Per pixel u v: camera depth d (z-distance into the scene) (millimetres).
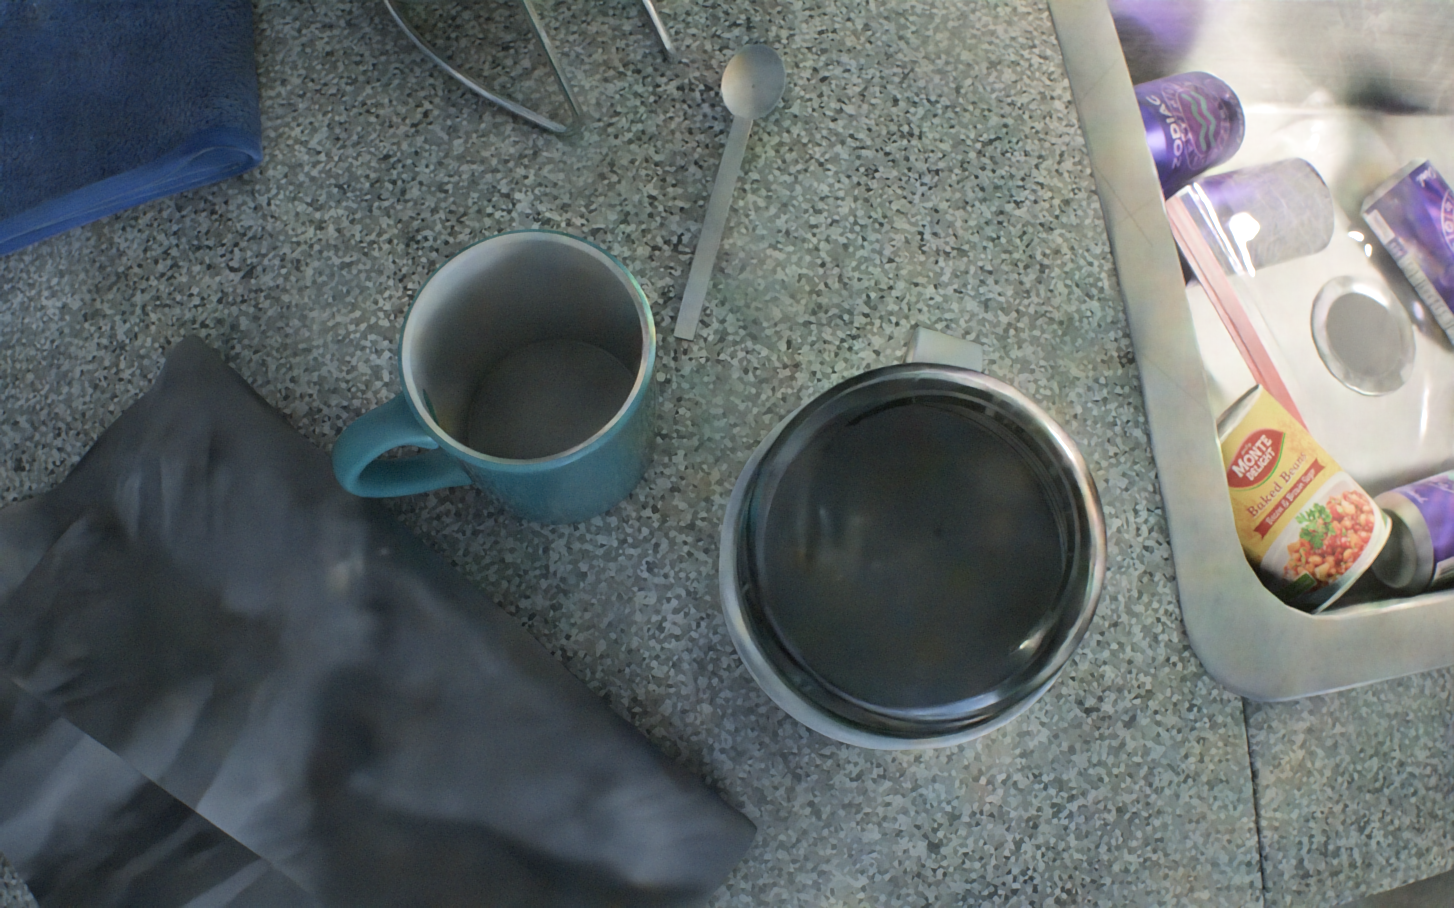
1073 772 422
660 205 475
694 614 435
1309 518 541
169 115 466
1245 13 591
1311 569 545
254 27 496
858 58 493
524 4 423
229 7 479
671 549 441
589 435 444
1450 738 425
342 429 450
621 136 482
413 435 364
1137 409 457
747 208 475
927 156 482
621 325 407
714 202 467
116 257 468
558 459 350
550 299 414
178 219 472
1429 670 431
